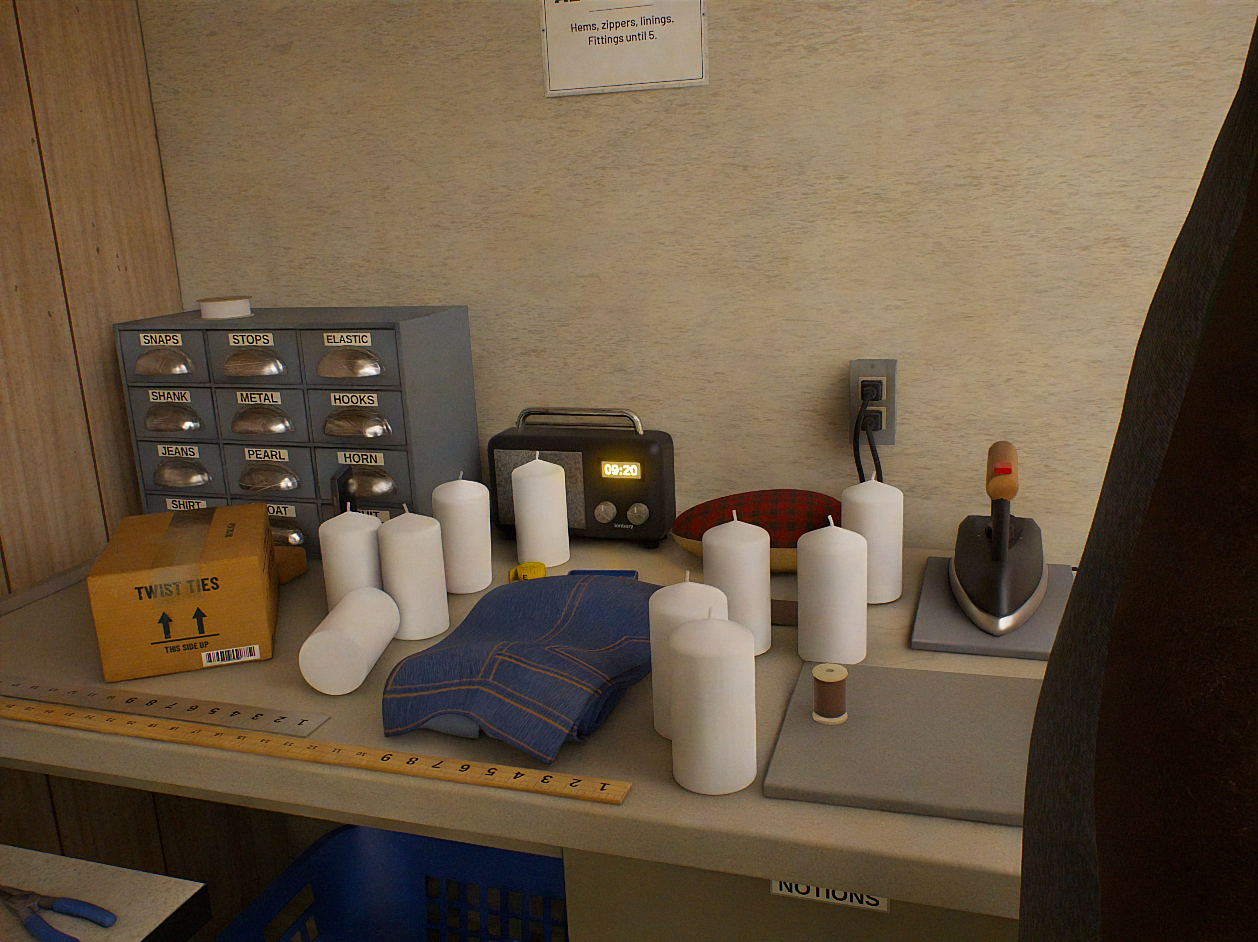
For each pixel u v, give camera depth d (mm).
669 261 1471
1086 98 1263
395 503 1445
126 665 1139
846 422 1449
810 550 1076
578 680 972
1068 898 374
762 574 1114
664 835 849
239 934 1411
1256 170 175
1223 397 165
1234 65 1209
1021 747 902
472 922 1816
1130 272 1294
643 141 1441
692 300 1474
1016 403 1374
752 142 1396
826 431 1461
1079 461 1367
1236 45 1203
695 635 864
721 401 1497
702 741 866
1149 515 185
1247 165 316
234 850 1916
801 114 1368
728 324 1467
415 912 1639
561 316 1541
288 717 1041
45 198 1488
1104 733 197
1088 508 1378
